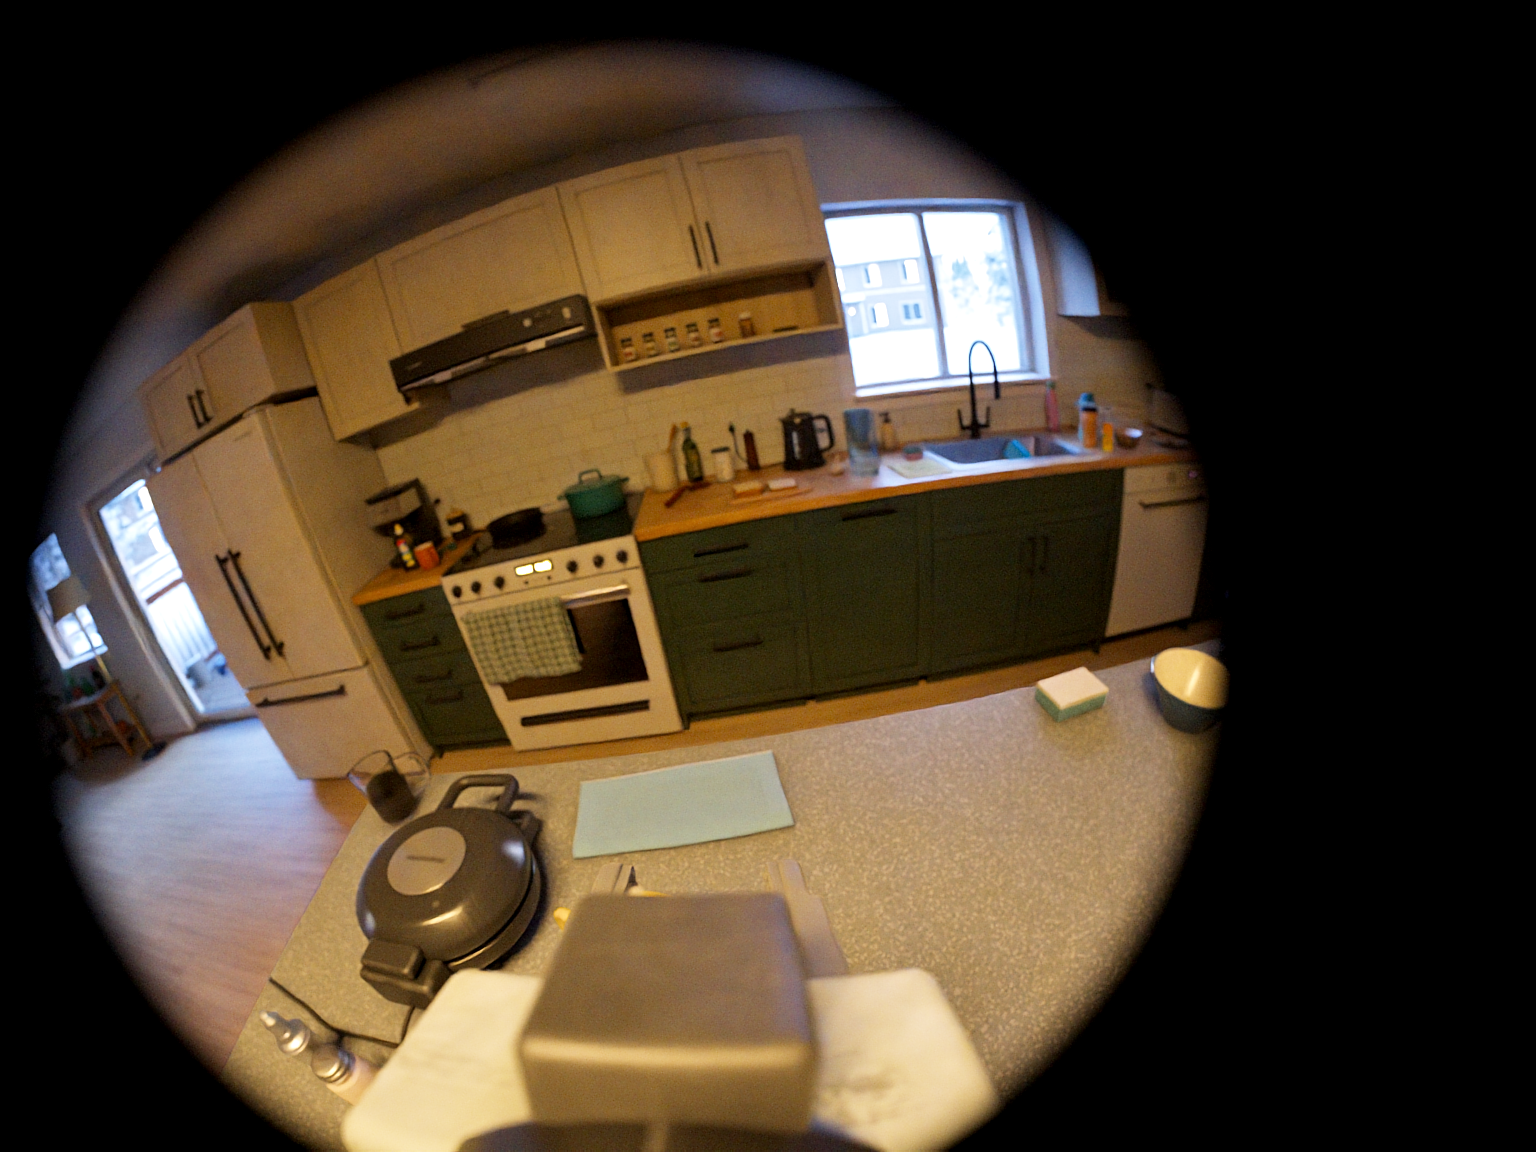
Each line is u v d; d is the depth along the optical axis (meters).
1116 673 0.655
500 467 2.426
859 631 1.986
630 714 2.225
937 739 0.681
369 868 0.571
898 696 2.124
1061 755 0.577
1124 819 0.459
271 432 1.732
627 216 1.601
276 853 2.154
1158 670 0.559
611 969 0.058
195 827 2.453
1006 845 0.504
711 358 2.104
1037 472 1.569
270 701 2.241
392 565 2.297
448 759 2.541
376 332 1.866
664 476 2.221
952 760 0.640
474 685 2.284
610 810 0.725
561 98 1.218
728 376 2.134
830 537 1.824
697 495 2.086
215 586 2.023
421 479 2.485
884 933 0.472
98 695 3.301
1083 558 1.714
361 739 2.346
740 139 1.624
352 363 1.933
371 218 1.739
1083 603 1.802
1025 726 0.643
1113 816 0.469
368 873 0.564
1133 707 0.587
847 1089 0.052
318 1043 0.417
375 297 1.788
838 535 1.817
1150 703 0.578
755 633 2.029
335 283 1.758
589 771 0.822
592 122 1.449
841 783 0.669
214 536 1.901
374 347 1.897
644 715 2.221
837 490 1.750
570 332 1.703
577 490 2.142
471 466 2.435
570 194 1.565
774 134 1.593
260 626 2.098
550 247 1.677
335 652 2.115
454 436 2.370
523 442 2.360
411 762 2.376
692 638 2.067
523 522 2.233
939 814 0.576
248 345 1.655
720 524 1.817
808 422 1.997
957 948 0.427
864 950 0.463
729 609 2.000
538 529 2.227
